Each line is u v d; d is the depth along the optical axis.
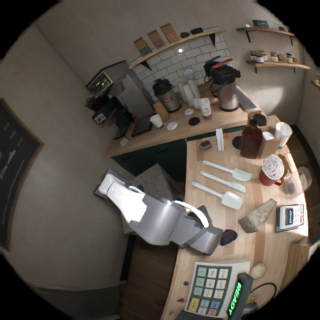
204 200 0.428
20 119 0.387
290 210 0.141
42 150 0.606
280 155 0.274
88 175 1.009
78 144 0.955
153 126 1.019
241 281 0.099
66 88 0.802
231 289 0.107
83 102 1.022
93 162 1.091
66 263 0.449
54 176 0.684
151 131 0.982
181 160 1.047
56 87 0.688
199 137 0.766
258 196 0.300
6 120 0.243
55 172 0.699
